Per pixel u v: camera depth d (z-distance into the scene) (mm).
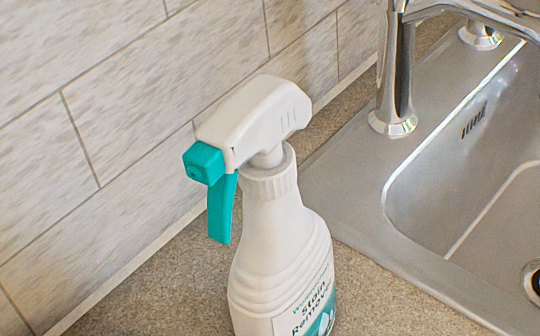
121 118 501
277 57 620
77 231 518
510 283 811
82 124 474
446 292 535
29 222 476
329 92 719
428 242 781
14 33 401
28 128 439
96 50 455
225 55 561
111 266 568
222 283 566
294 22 616
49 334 541
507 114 814
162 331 539
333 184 630
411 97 652
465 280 543
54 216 492
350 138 671
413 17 565
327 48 679
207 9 520
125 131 510
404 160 643
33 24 408
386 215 601
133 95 500
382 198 614
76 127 471
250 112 327
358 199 614
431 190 720
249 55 586
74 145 477
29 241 484
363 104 709
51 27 419
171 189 585
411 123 666
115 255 566
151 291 567
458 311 527
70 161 481
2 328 500
